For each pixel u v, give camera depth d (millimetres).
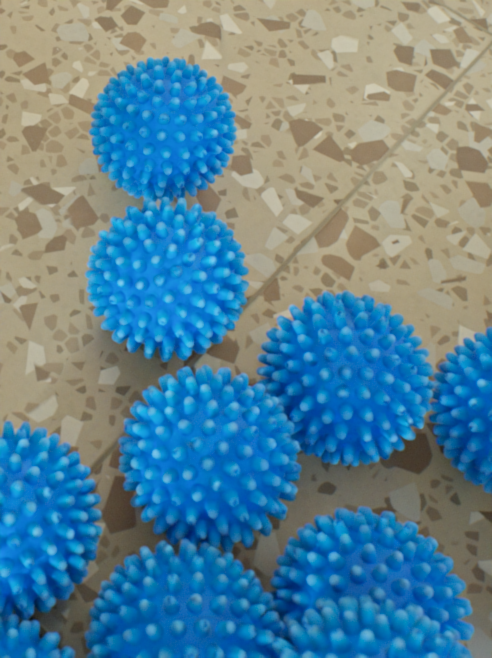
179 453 360
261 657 324
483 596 396
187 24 566
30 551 345
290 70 550
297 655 293
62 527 350
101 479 417
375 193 505
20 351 448
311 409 390
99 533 368
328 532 363
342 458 405
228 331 458
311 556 350
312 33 566
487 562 403
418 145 523
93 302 420
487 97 544
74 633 382
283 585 363
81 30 561
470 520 413
